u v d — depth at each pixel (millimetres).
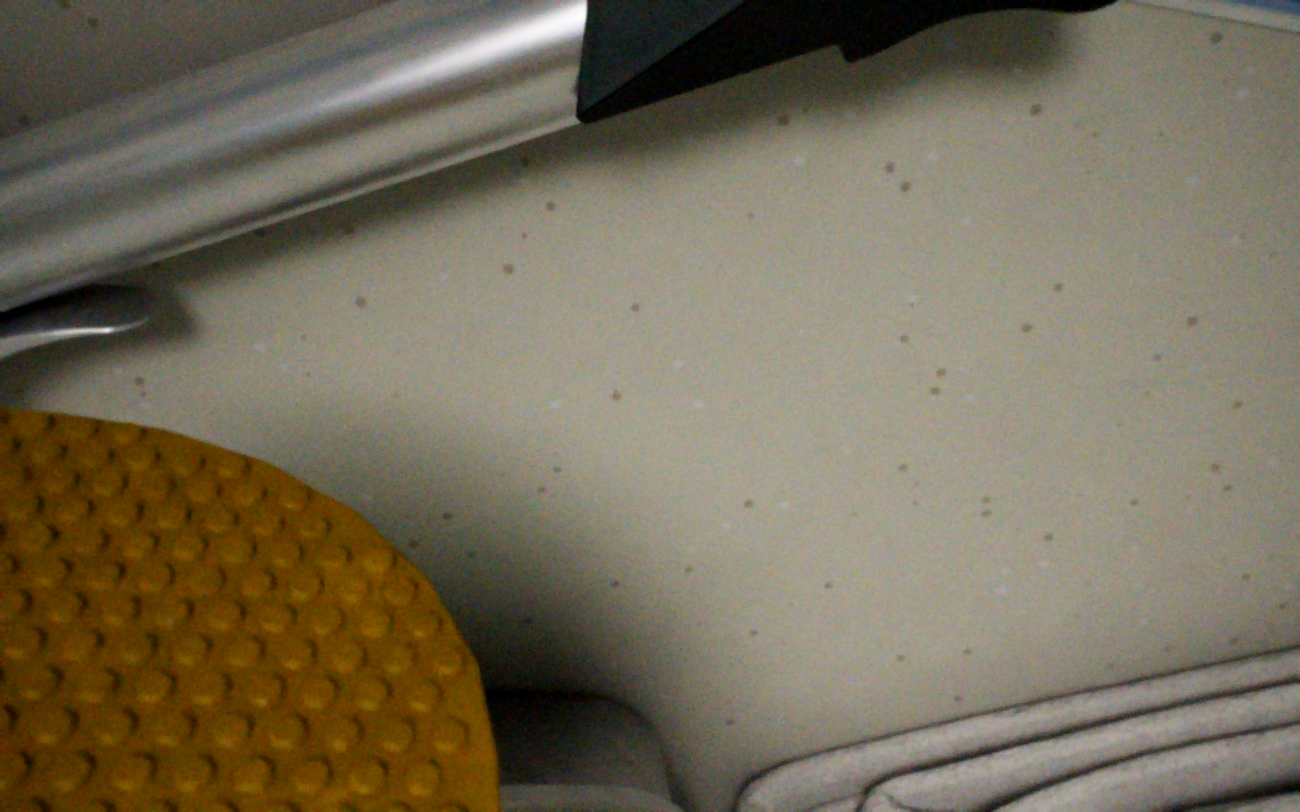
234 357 231
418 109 174
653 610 275
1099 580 274
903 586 273
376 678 101
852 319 231
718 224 218
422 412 240
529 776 261
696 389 239
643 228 218
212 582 105
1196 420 248
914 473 254
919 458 251
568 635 278
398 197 213
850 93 204
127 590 103
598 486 253
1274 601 280
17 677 93
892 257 223
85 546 105
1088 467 255
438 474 249
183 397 236
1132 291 229
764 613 276
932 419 246
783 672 288
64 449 116
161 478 115
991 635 283
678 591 271
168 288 221
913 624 280
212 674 97
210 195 181
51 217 182
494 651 280
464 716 100
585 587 270
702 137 208
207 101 177
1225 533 267
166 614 101
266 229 215
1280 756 273
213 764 91
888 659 287
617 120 206
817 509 259
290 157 178
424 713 99
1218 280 229
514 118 176
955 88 205
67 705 92
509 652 281
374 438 243
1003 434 249
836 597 274
